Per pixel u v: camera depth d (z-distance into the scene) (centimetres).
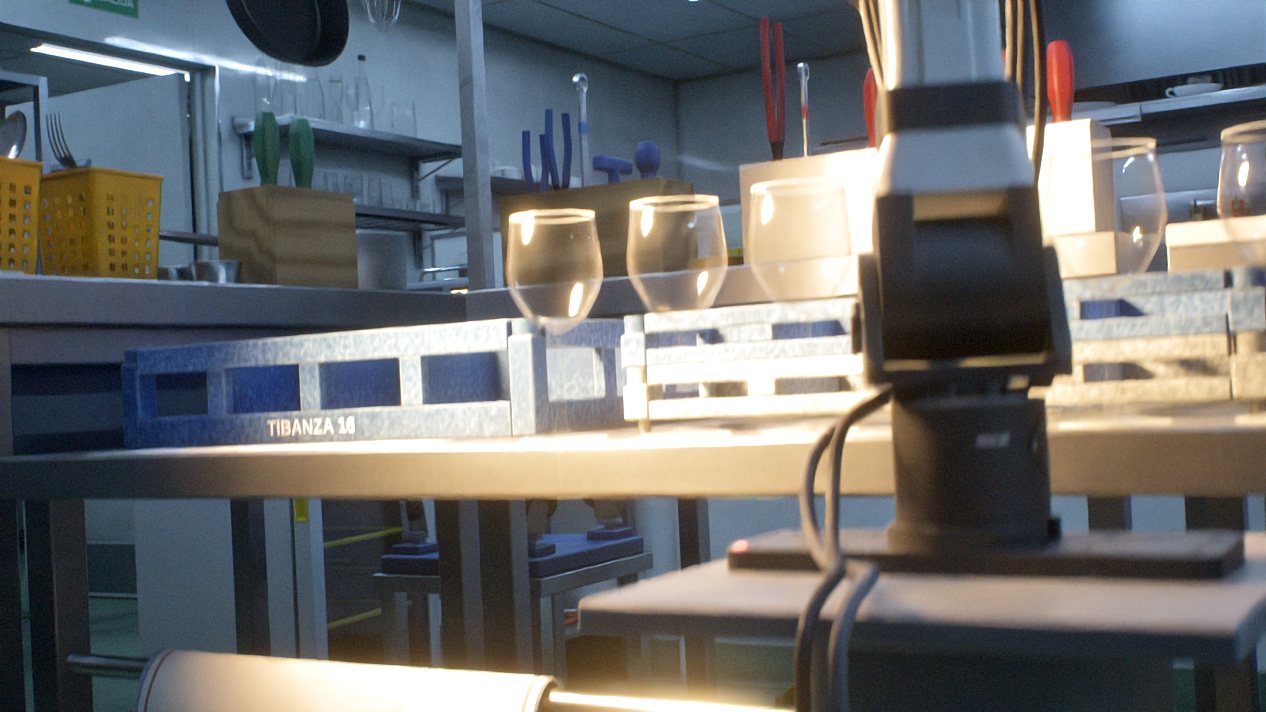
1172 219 309.0
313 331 184.7
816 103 830.2
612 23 726.3
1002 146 59.8
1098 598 50.2
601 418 134.1
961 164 59.9
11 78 438.7
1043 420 58.3
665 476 102.5
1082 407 116.1
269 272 181.6
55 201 171.9
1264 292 92.4
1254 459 82.8
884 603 51.4
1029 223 58.9
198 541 305.4
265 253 181.9
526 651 205.3
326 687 121.7
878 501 345.1
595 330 134.0
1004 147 59.8
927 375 58.3
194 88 570.9
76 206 165.8
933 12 61.0
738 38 772.5
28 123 609.9
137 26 533.3
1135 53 643.4
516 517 204.9
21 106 611.8
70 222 166.4
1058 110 169.1
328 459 118.6
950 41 60.7
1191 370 107.4
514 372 125.4
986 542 56.4
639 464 103.6
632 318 119.3
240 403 144.8
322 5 204.3
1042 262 58.7
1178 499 310.5
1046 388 60.1
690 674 250.8
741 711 103.3
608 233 196.2
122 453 134.0
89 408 161.6
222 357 141.7
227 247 185.2
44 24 499.2
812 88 831.3
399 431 131.4
